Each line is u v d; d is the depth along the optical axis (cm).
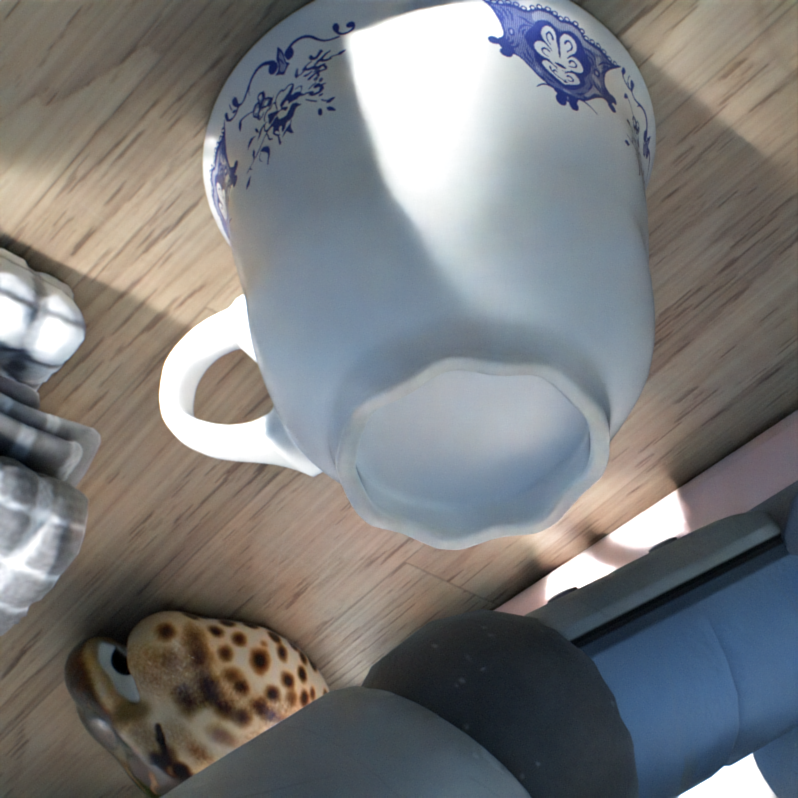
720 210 38.6
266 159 32.8
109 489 41.8
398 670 11.8
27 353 35.4
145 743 43.6
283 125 32.6
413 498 33.1
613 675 12.0
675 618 12.3
